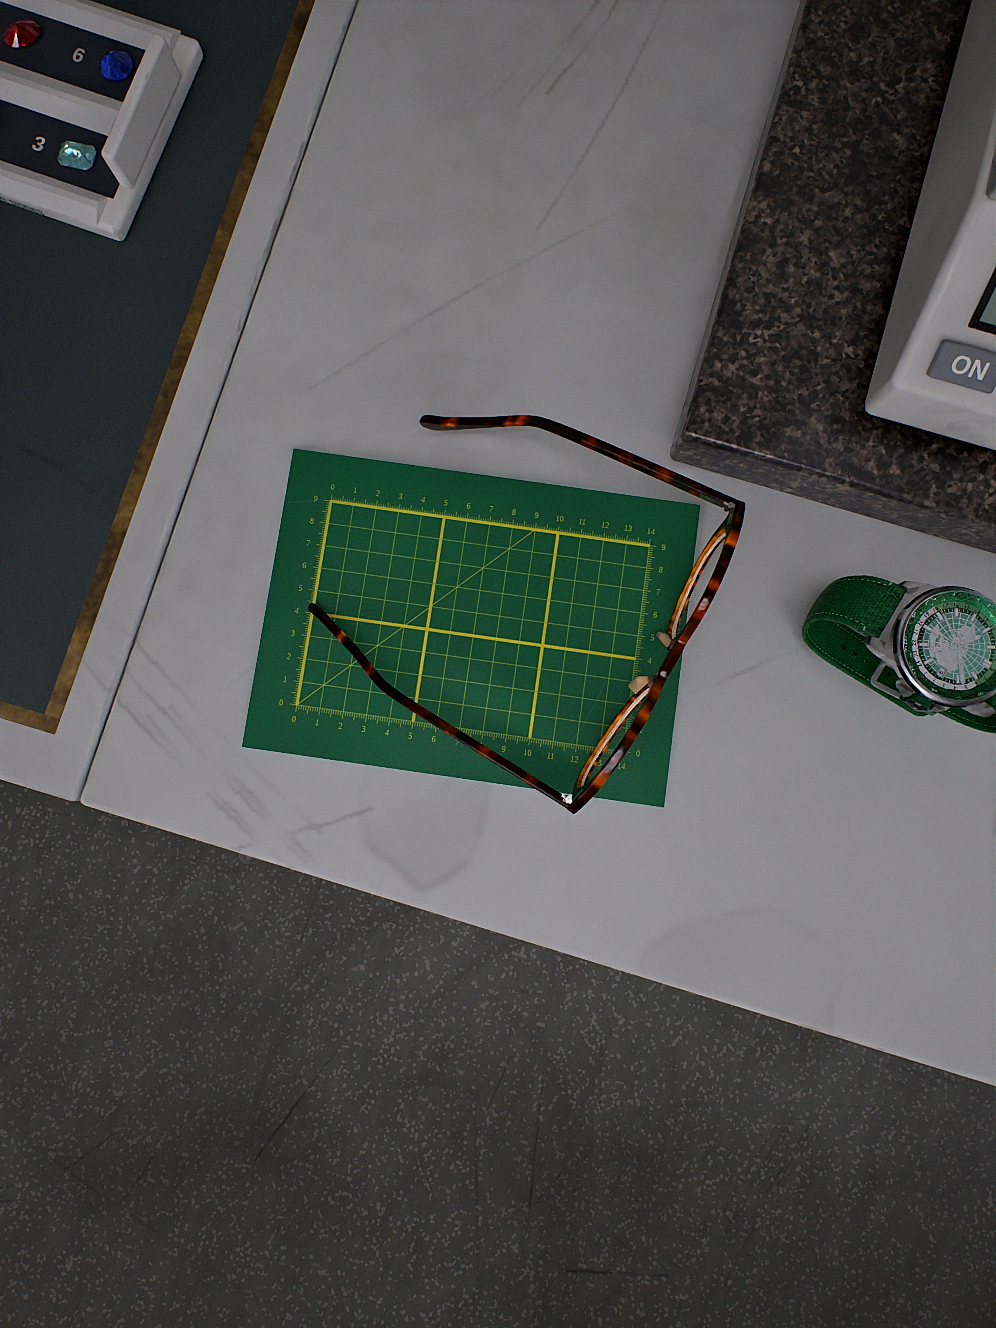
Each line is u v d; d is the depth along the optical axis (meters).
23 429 0.385
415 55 0.405
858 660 0.372
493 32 0.406
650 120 0.402
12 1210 1.161
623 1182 1.166
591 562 0.376
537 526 0.378
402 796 0.369
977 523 0.354
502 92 0.403
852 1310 1.150
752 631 0.376
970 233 0.295
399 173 0.399
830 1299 1.151
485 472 0.384
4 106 0.391
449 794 0.369
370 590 0.375
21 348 0.389
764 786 0.369
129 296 0.392
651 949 0.362
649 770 0.367
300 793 0.369
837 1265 1.156
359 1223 1.160
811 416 0.356
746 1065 1.183
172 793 0.368
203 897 1.205
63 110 0.389
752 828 0.367
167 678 0.374
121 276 0.393
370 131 0.401
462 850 0.366
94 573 0.378
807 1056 1.184
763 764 0.370
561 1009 1.190
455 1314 1.148
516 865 0.366
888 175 0.368
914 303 0.320
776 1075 1.181
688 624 0.330
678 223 0.396
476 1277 1.153
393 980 1.194
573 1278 1.153
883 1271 1.155
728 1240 1.159
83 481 0.383
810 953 0.362
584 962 1.197
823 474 0.354
